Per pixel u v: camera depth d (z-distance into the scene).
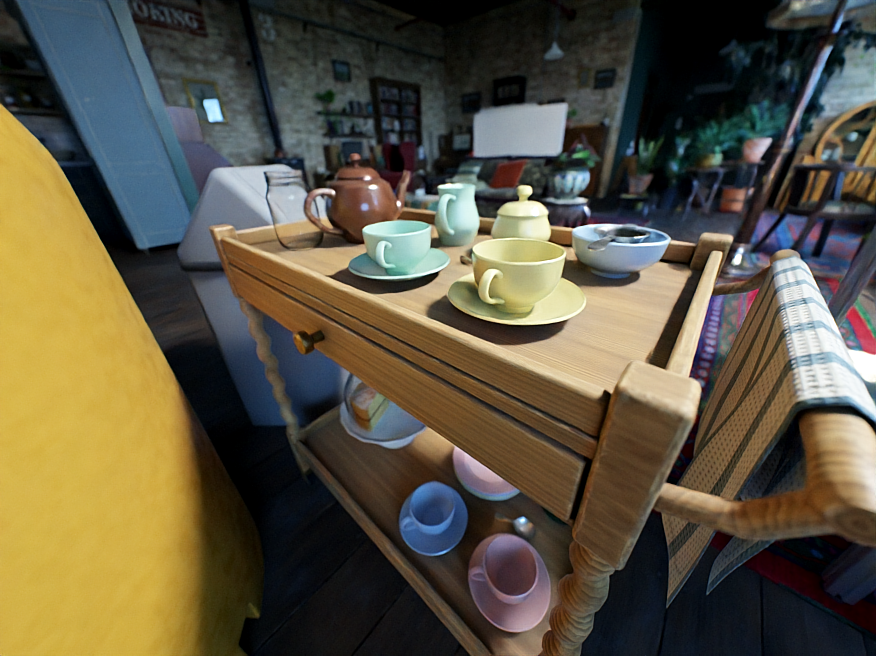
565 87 6.045
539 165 3.623
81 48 2.581
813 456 0.135
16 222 0.307
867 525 0.112
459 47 7.117
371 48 6.094
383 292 0.380
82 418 0.339
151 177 3.103
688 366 0.191
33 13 2.371
